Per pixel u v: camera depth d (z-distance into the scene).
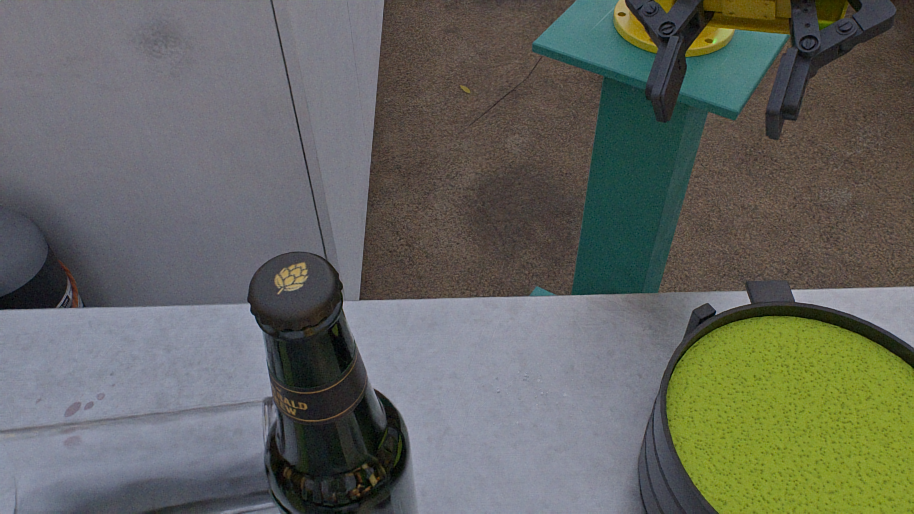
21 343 0.506
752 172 1.912
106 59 0.948
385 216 1.826
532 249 1.748
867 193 1.857
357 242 1.479
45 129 1.025
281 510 0.305
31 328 0.515
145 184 1.102
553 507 0.427
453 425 0.462
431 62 2.245
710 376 0.409
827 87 2.140
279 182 1.105
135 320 0.518
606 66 0.768
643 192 0.926
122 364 0.494
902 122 2.034
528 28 2.359
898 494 0.364
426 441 0.455
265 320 0.229
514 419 0.464
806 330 0.429
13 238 1.021
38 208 1.132
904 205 1.828
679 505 0.378
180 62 0.954
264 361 0.494
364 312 0.520
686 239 1.764
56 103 0.995
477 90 2.152
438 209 1.839
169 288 1.273
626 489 0.434
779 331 0.429
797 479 0.370
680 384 0.407
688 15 0.445
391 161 1.957
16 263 1.021
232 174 1.091
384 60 2.255
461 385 0.481
